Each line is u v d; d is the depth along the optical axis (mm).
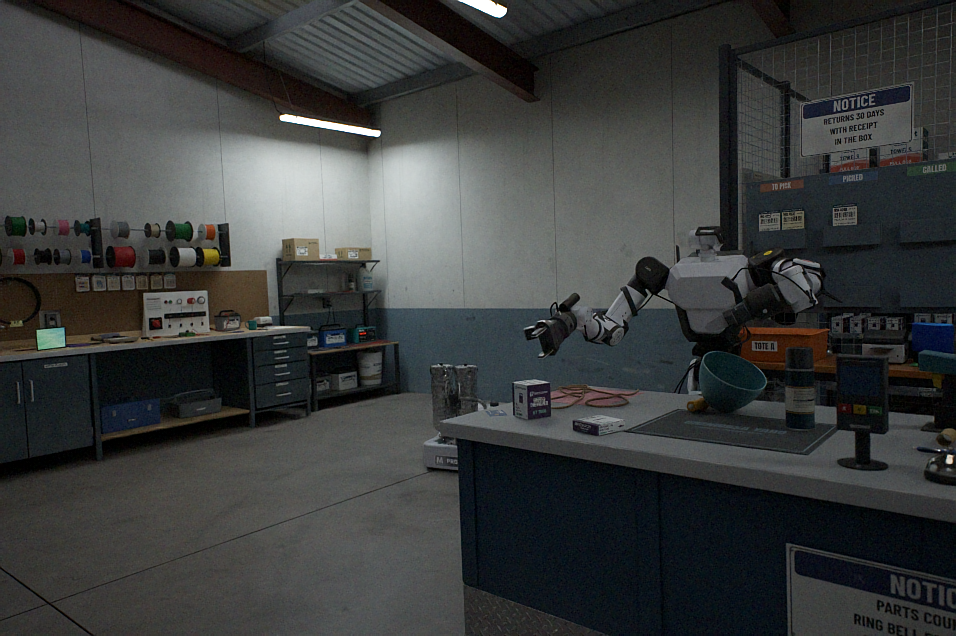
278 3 6186
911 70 4768
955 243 2982
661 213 5999
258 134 7269
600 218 6389
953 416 1673
